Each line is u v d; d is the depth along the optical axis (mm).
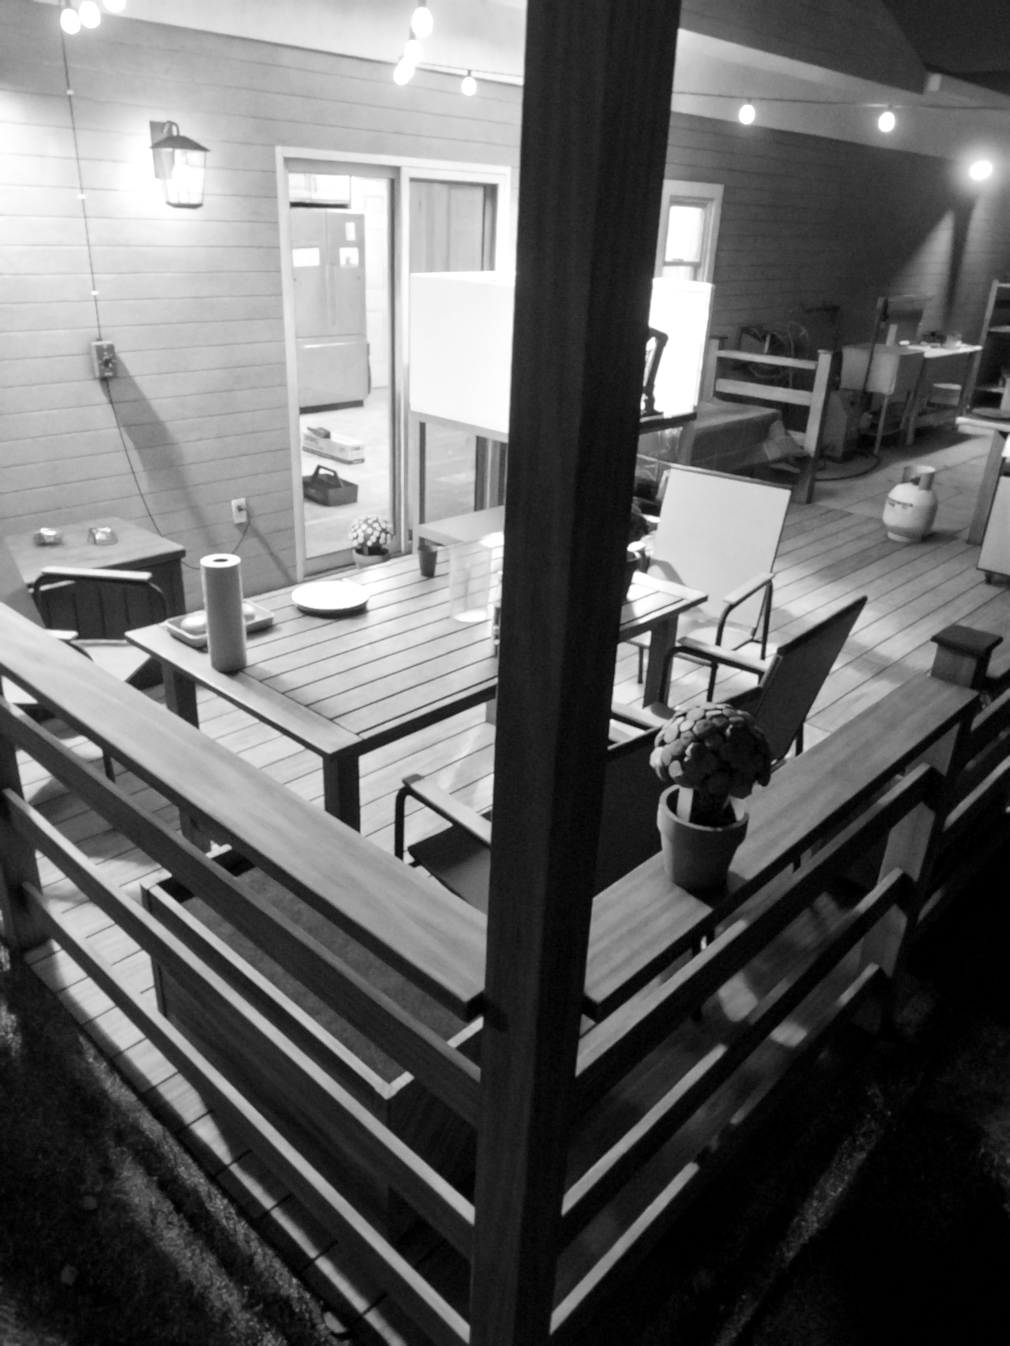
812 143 7475
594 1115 2216
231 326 4487
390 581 3154
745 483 3732
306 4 4239
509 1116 1229
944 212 9536
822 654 2545
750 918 1654
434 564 3195
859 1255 1943
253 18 4094
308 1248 1907
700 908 1357
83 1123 2148
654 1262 1913
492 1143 1274
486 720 3897
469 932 1293
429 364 5029
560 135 776
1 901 2593
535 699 981
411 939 1276
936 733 1879
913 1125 2231
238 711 3899
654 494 6514
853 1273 1909
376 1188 1843
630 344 856
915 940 2582
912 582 5655
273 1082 2043
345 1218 1743
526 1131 1212
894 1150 2168
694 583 3873
